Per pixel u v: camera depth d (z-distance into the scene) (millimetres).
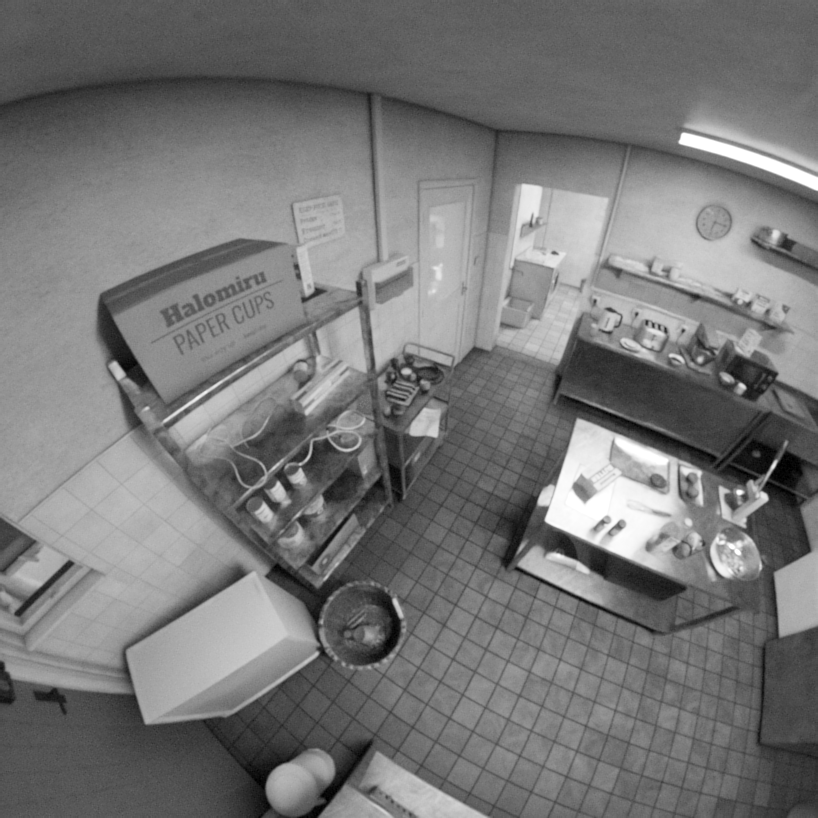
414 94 1156
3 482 500
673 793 720
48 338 556
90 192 515
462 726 1202
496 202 2734
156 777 550
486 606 1720
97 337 683
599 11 316
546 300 4802
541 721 1183
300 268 1036
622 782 848
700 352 2067
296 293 876
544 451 2671
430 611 1709
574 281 5813
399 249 1859
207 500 1259
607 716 1142
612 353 2467
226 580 1513
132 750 583
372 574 1891
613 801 781
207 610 1045
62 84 301
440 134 1684
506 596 1761
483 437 2812
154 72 450
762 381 1842
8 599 629
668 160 1698
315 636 1381
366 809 508
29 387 538
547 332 4331
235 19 343
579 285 5801
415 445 2116
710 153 1218
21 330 484
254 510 1142
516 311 4259
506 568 1905
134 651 848
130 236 662
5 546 617
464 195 2289
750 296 1737
